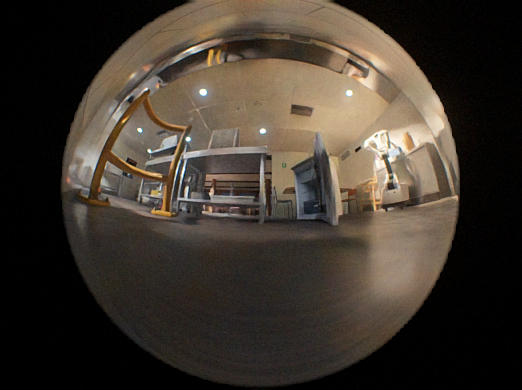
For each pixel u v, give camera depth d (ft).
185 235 0.987
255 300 0.243
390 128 3.201
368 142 4.057
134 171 1.749
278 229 2.164
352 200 8.951
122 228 0.411
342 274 0.313
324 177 2.505
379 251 0.350
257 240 1.209
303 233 1.575
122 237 0.298
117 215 0.619
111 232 0.237
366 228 1.088
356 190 8.371
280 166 11.483
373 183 5.687
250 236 1.426
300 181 5.622
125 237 0.326
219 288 0.289
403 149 2.531
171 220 1.804
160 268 0.273
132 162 8.276
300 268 0.480
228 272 0.435
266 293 0.286
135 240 0.382
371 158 6.030
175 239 0.759
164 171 5.636
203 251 0.664
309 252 0.720
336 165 11.384
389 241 0.393
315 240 1.066
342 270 0.347
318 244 0.897
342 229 1.449
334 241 0.893
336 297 0.183
